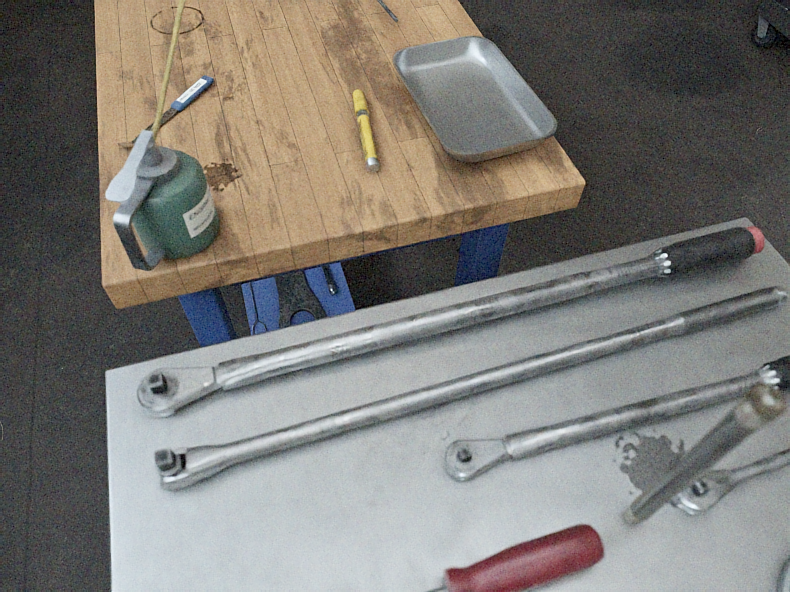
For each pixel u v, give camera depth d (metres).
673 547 0.476
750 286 0.632
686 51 2.427
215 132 0.764
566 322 0.601
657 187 1.958
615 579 0.462
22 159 1.986
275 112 0.789
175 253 0.631
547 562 0.436
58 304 1.646
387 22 0.923
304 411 0.540
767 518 0.491
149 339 1.585
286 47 0.879
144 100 0.800
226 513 0.486
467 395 0.552
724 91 2.272
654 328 0.577
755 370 0.552
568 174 0.729
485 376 0.543
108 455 0.513
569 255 1.781
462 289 0.624
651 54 2.410
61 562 1.260
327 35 0.899
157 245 0.622
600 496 0.499
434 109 0.784
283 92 0.815
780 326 0.603
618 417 0.520
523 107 0.780
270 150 0.745
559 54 2.399
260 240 0.658
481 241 0.854
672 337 0.593
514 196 0.706
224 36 0.893
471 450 0.506
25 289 1.674
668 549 0.475
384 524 0.483
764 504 0.498
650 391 0.557
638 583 0.460
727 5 2.646
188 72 0.838
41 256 1.745
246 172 0.721
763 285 0.633
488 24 2.521
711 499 0.486
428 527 0.482
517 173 0.728
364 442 0.524
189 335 1.595
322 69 0.848
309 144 0.753
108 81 0.823
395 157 0.742
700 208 1.905
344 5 0.950
